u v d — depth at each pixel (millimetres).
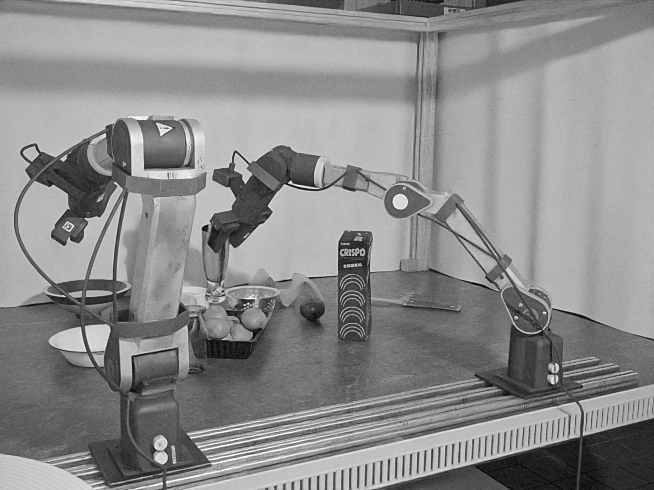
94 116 1849
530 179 1955
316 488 1010
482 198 2136
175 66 1929
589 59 1755
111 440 1026
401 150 2288
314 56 2115
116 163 873
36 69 1776
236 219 1428
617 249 1712
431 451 1099
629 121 1666
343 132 2191
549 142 1872
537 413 1223
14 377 1339
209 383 1326
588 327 1728
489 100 2078
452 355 1506
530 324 1239
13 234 1800
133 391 958
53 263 1867
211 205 2034
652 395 1314
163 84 1923
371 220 2285
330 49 2135
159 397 950
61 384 1309
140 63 1885
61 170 1052
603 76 1720
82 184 1052
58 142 1828
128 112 1885
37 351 1487
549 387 1253
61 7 1783
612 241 1724
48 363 1417
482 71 2098
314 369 1409
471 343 1589
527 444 1187
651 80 1611
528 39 1930
